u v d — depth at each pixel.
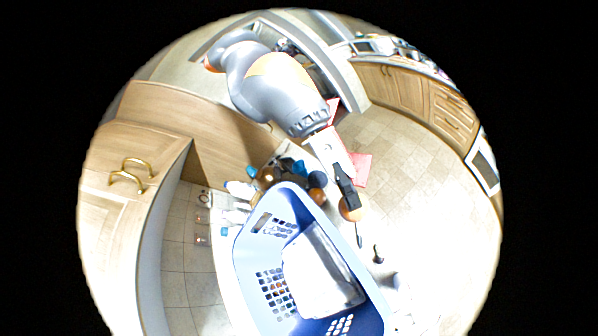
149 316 0.066
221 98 0.633
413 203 0.805
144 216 0.136
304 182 0.547
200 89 0.452
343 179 0.178
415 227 0.768
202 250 0.486
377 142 1.096
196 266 0.413
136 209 0.122
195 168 0.634
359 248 0.373
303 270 0.454
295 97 0.130
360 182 1.218
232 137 0.613
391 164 0.985
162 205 0.285
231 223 0.746
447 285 0.341
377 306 0.132
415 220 0.776
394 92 0.522
